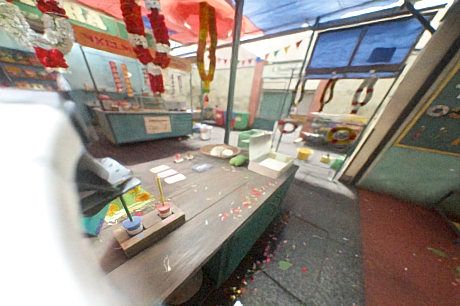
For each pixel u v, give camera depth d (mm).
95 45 1917
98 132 3521
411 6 1298
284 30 2103
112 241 416
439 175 1501
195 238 446
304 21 1896
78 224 82
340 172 2256
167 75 3941
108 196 230
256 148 945
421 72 1338
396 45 1550
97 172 208
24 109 98
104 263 361
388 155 1683
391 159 1680
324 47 1902
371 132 1698
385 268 956
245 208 591
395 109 1519
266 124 5301
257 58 2486
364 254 1039
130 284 325
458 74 1221
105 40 1965
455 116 1277
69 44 507
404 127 1529
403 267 973
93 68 3683
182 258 387
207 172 860
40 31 2357
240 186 748
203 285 707
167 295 313
